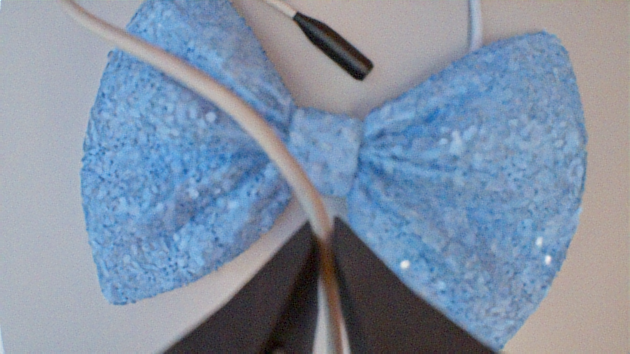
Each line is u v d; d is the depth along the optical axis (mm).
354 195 128
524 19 143
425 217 119
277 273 71
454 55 146
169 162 141
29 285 166
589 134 140
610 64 139
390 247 133
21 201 166
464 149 112
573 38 140
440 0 146
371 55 149
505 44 126
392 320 53
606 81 139
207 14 131
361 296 60
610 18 138
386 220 131
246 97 124
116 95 136
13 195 167
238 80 124
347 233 84
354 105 150
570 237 129
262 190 126
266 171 129
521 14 143
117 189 139
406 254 132
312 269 82
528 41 129
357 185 129
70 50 162
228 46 126
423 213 122
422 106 120
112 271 148
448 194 125
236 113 78
